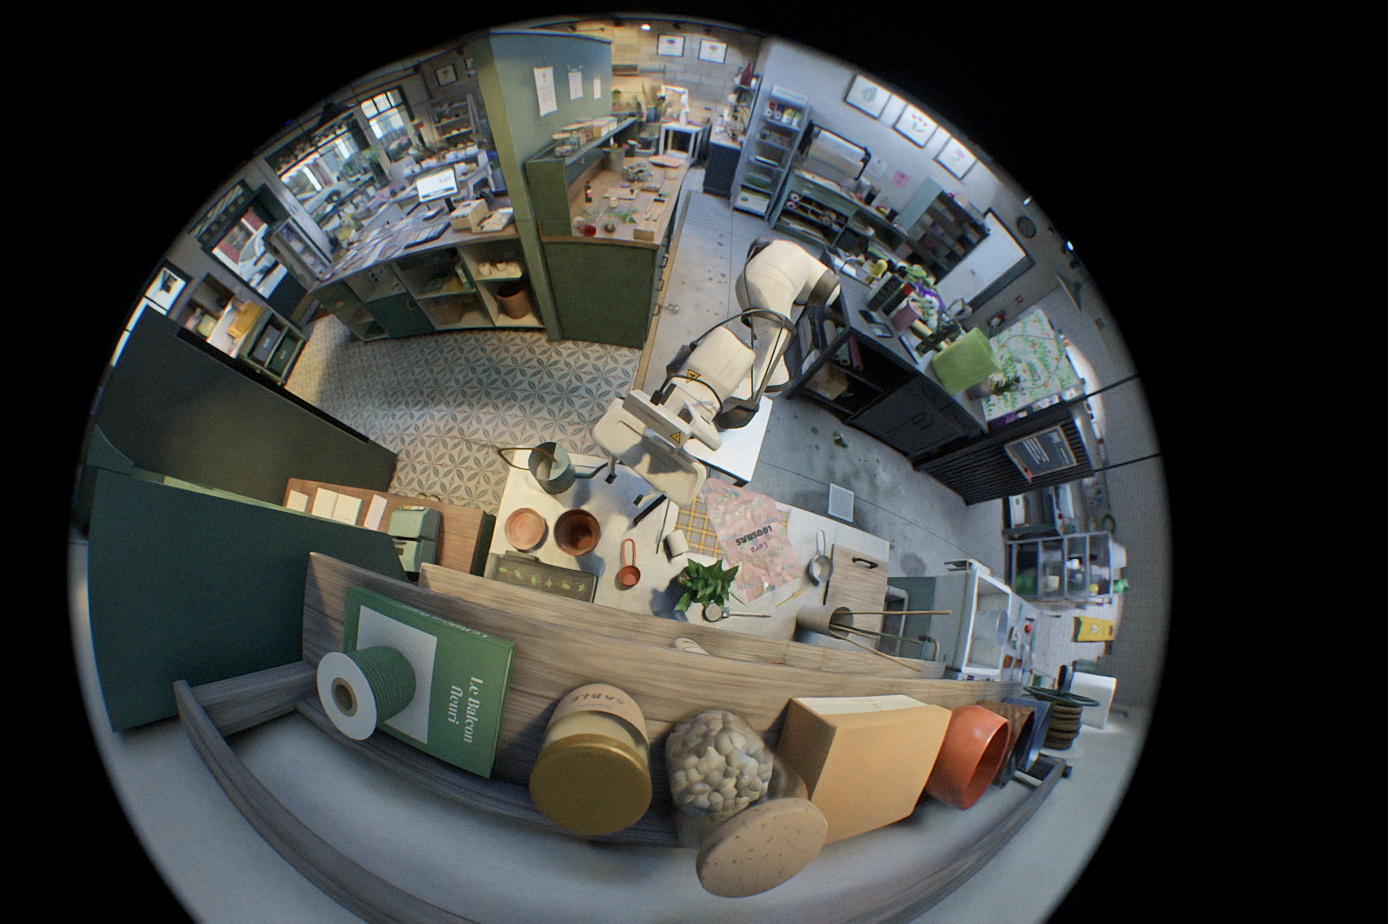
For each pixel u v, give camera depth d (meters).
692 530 0.959
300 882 0.064
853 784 0.200
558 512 0.959
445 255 1.041
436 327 1.764
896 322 0.966
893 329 0.994
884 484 1.856
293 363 1.824
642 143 1.668
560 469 0.826
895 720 0.203
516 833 0.241
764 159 1.121
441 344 1.862
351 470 1.399
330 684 0.189
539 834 0.249
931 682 0.293
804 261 0.329
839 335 1.138
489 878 0.172
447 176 0.643
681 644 0.533
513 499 0.959
